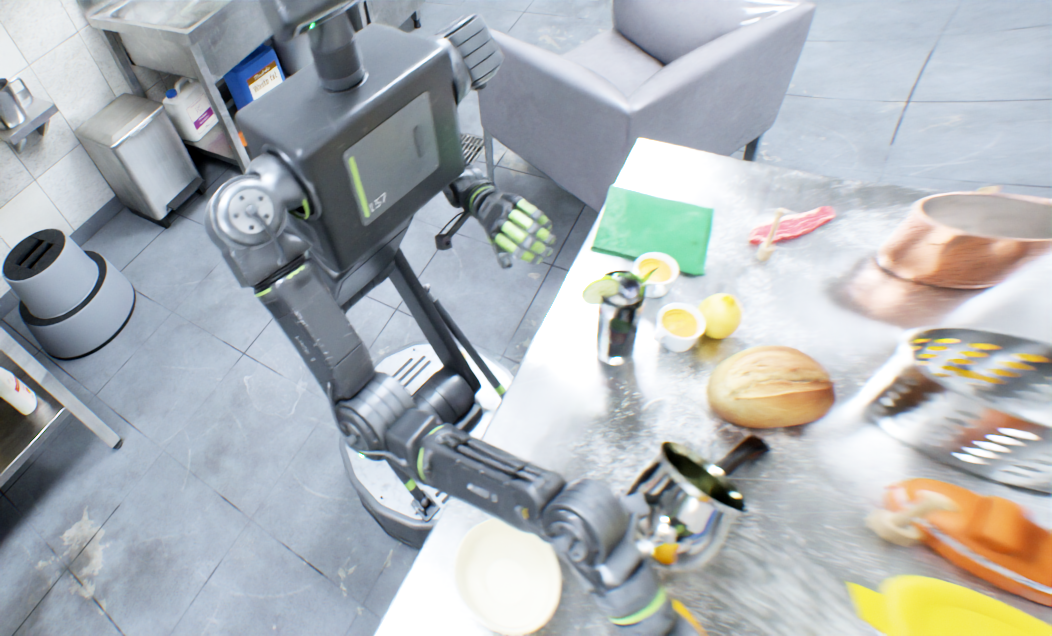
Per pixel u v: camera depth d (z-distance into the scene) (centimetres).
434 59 82.3
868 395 80.5
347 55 77.7
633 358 90.9
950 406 70.4
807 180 106.2
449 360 152.7
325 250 88.4
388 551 160.5
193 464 191.8
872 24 263.4
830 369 83.5
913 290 89.5
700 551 65.7
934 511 65.9
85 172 274.7
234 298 237.6
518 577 73.8
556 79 172.7
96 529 183.6
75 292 224.9
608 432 84.1
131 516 184.0
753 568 70.7
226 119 246.3
